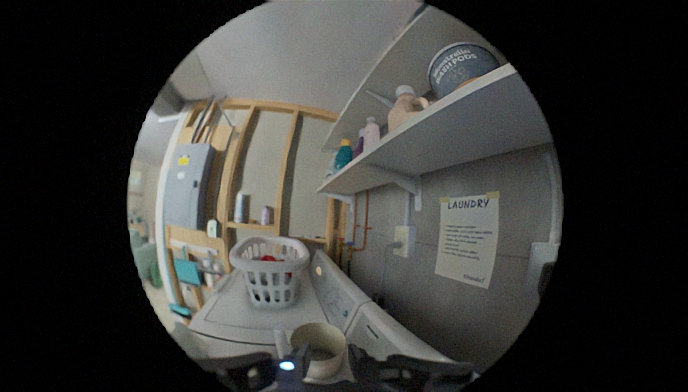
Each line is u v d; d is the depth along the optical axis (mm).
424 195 451
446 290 307
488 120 113
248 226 816
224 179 740
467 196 297
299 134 1055
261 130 925
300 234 1028
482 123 125
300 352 62
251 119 865
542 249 72
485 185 244
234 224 773
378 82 367
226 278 481
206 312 234
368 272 733
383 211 675
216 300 322
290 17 223
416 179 471
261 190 927
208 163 638
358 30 339
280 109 944
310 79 719
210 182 691
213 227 657
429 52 192
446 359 102
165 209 427
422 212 454
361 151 567
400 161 345
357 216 931
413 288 431
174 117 457
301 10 192
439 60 122
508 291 134
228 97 702
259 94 784
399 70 295
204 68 314
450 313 265
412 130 203
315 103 991
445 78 132
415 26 123
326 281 605
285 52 457
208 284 624
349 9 208
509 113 76
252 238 655
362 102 486
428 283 377
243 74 533
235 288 459
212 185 699
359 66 605
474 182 276
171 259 503
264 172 939
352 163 411
